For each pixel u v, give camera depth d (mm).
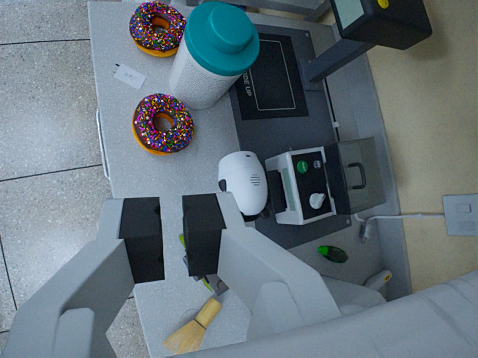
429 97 495
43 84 1118
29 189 1064
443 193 504
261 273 56
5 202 1017
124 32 437
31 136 1083
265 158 526
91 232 1159
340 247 597
